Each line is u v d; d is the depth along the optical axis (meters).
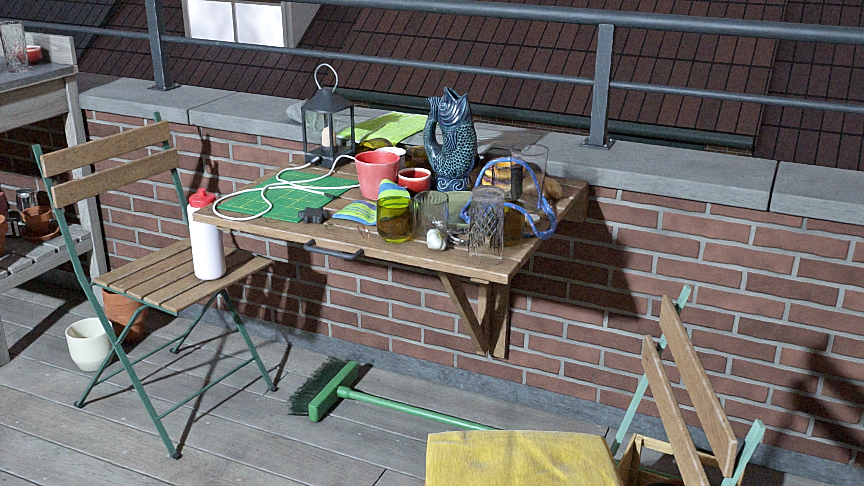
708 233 2.106
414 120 2.498
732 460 1.086
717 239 2.103
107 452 2.309
